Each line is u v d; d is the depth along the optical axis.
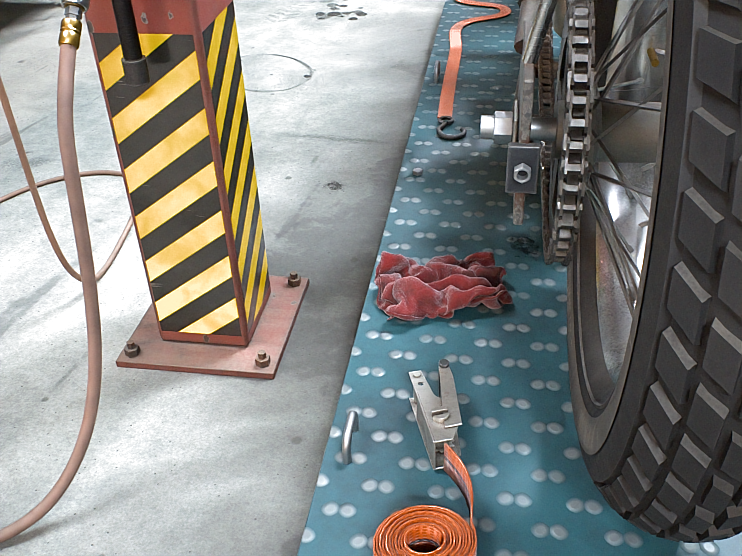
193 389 1.162
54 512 0.991
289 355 1.216
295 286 1.338
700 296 0.406
